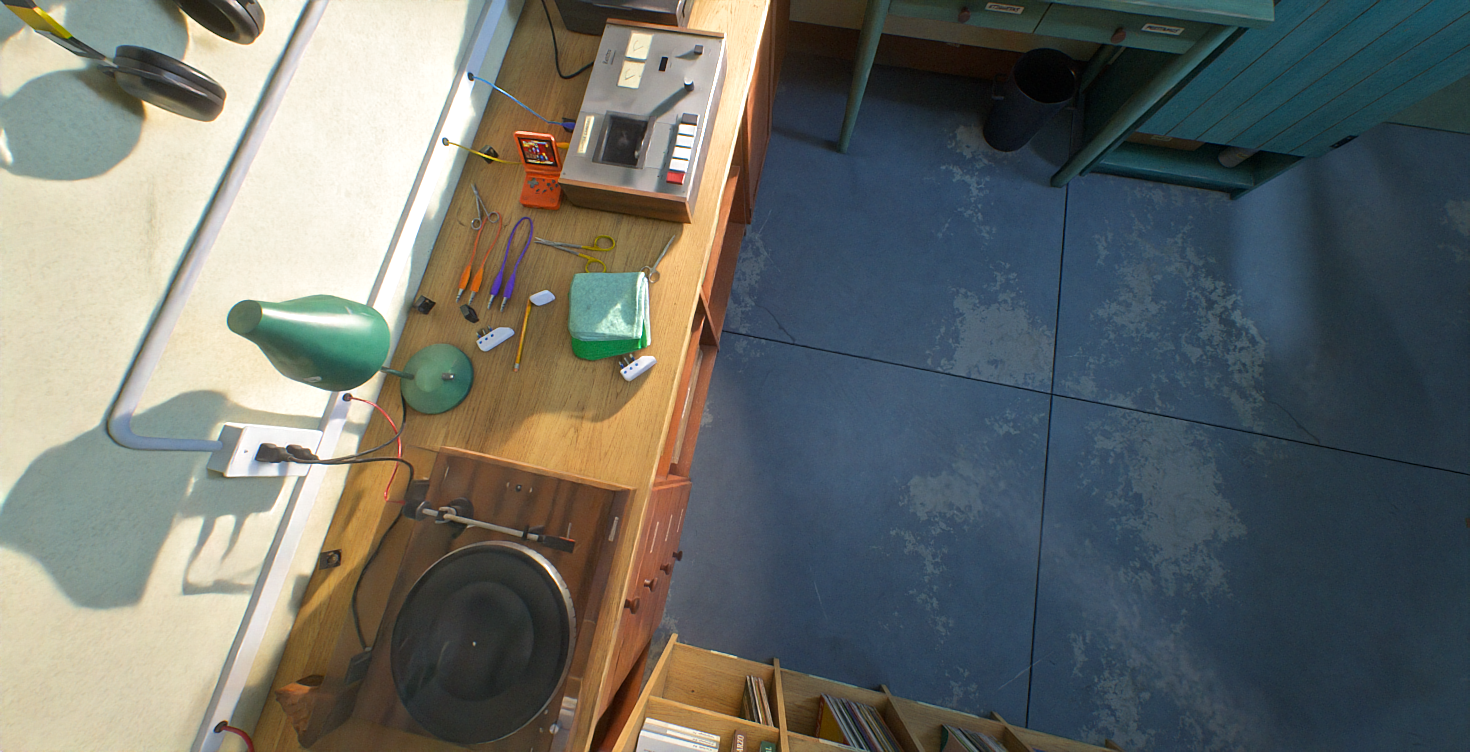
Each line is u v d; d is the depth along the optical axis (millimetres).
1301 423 1621
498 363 910
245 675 743
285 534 762
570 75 1039
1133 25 1215
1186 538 1557
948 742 1346
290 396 743
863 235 1827
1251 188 1730
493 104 1037
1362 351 1666
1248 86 1353
